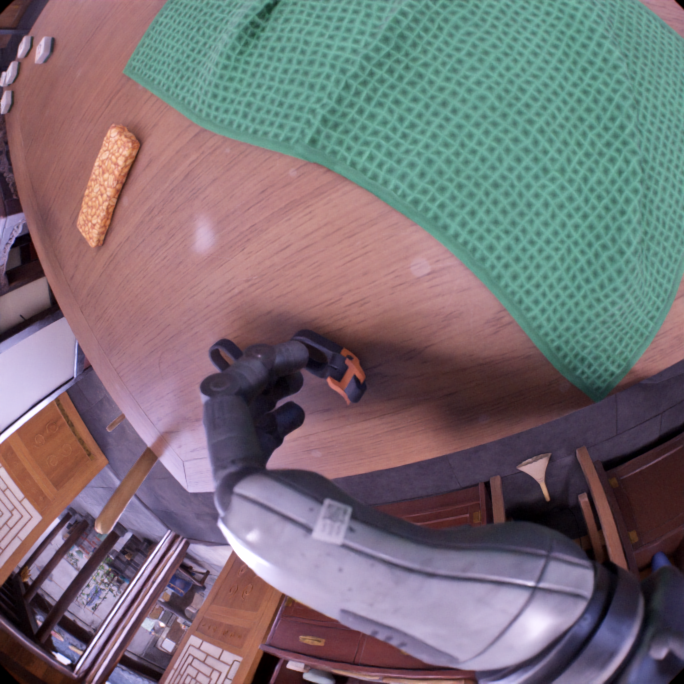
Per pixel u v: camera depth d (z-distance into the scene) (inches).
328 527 2.97
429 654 2.28
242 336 9.90
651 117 3.84
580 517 43.59
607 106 3.97
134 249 9.58
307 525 2.98
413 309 8.14
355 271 8.09
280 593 49.09
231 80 6.17
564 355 7.35
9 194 10.52
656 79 3.14
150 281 9.98
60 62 6.32
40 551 143.12
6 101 6.89
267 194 7.73
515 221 6.40
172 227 8.83
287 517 3.03
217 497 3.55
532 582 2.00
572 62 4.00
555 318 7.04
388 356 8.91
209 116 6.87
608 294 5.87
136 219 9.03
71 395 78.24
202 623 53.23
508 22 4.07
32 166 9.21
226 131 7.03
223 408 4.74
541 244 6.42
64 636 104.70
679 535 20.03
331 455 11.22
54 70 6.54
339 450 11.00
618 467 36.82
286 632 36.16
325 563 2.75
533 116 5.16
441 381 8.83
